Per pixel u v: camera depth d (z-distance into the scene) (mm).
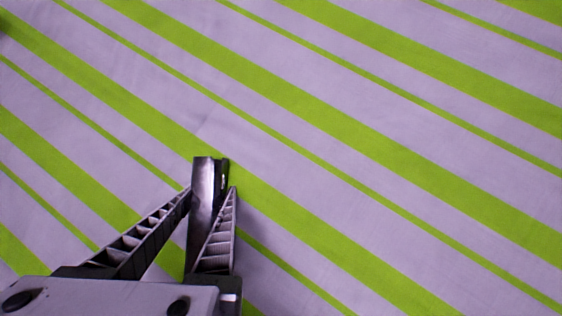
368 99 201
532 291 165
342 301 179
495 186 179
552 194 173
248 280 190
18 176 233
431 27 204
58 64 248
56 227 219
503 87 189
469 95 191
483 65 194
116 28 246
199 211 178
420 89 197
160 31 239
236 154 208
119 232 210
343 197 191
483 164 182
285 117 208
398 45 205
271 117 210
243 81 219
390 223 184
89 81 240
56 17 259
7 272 218
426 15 207
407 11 209
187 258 173
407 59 202
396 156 191
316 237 189
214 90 221
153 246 130
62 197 223
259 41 223
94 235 213
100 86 237
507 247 171
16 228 224
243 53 223
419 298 173
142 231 132
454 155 186
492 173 180
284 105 210
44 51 254
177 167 213
